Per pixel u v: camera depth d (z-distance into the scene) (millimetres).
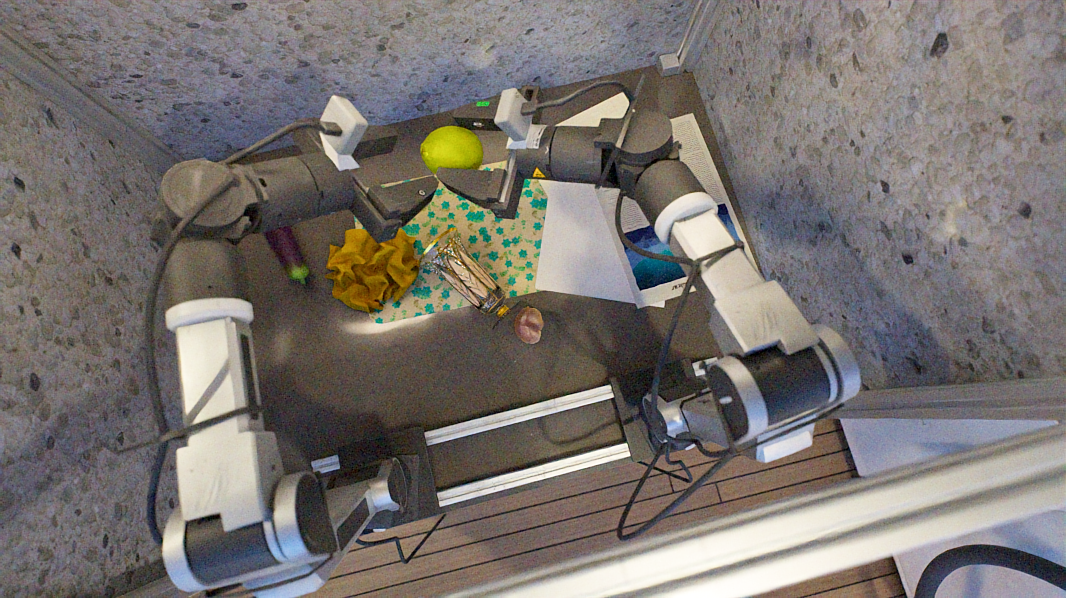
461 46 809
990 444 297
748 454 482
